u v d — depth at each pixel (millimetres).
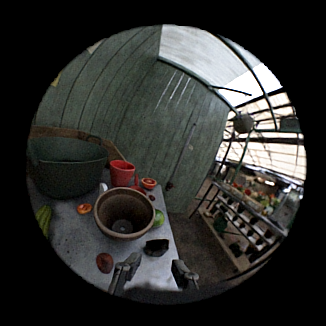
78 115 231
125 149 879
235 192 740
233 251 416
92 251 59
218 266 412
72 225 73
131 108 749
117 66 245
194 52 370
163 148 962
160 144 957
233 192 767
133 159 933
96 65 136
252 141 2439
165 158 1004
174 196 1209
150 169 1010
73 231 65
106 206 117
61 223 58
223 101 889
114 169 235
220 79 601
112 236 61
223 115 963
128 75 399
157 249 91
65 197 101
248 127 520
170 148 978
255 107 842
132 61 305
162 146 953
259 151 2442
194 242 794
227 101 859
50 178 63
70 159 212
